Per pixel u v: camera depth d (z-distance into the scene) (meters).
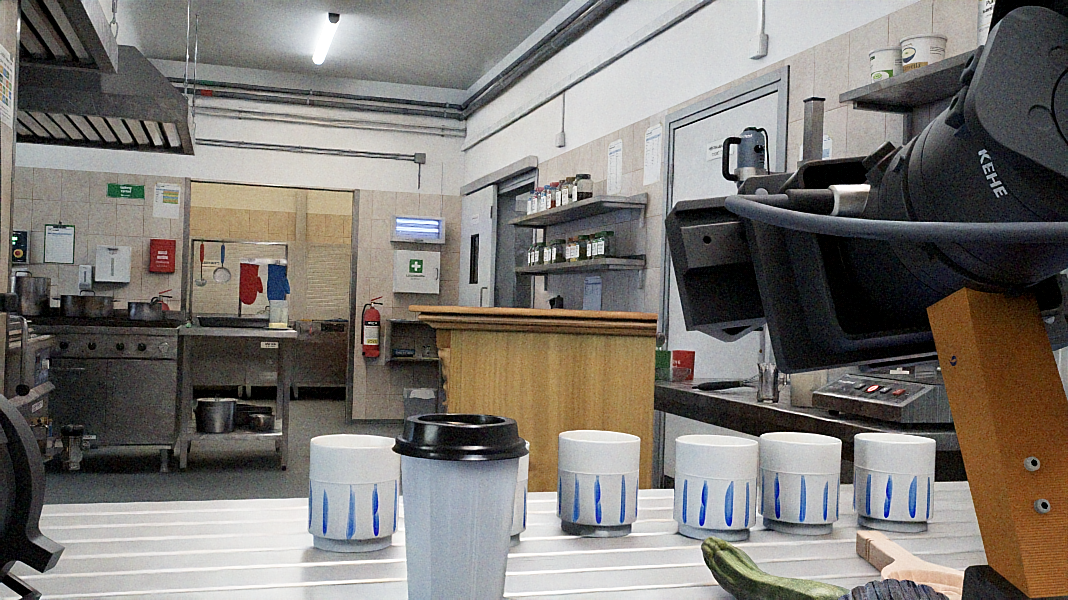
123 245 8.264
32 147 8.056
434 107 9.055
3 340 3.116
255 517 0.955
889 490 0.982
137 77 5.715
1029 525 0.265
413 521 0.663
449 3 6.528
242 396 10.963
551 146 6.666
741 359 4.119
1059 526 0.266
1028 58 0.246
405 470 0.668
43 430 4.669
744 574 0.718
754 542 0.919
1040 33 0.249
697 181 4.561
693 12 4.660
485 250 8.014
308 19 7.010
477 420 0.717
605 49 5.752
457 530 0.650
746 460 0.919
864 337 0.312
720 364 4.292
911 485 0.978
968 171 0.257
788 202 0.312
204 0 6.642
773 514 0.966
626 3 5.466
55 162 8.108
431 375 9.057
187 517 0.945
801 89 3.743
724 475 0.912
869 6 3.364
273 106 8.626
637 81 5.280
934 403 2.131
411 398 8.745
